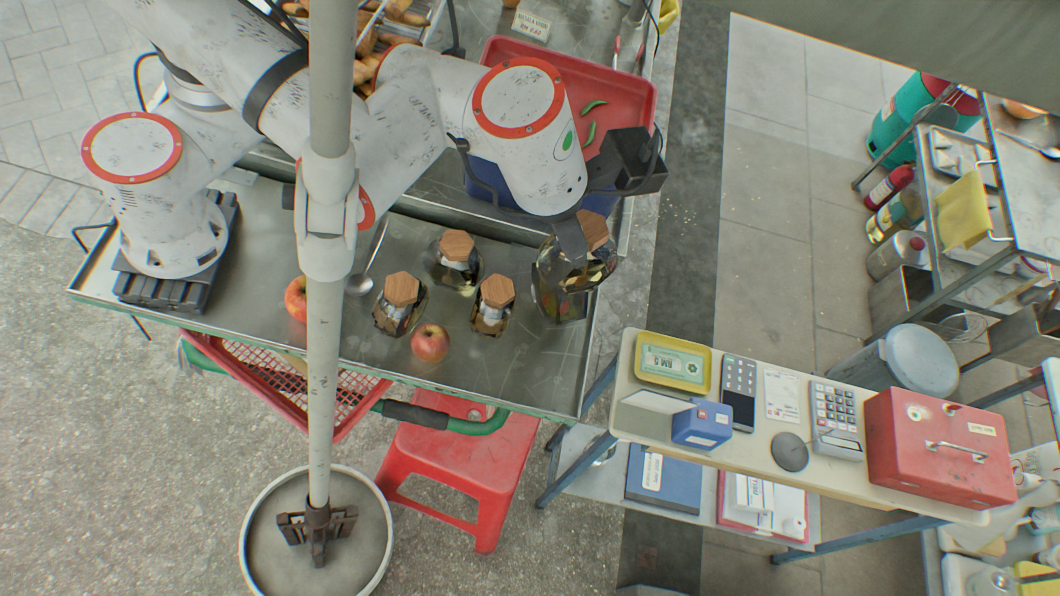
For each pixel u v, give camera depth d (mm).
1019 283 2228
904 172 2633
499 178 1119
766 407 1349
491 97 558
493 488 1464
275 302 1060
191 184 898
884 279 2510
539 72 557
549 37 1431
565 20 1467
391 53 608
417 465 1488
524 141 545
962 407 1307
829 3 404
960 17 399
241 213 1122
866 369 2113
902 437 1276
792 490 1845
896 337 2049
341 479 1579
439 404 1531
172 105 892
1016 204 1955
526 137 541
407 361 1058
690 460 1410
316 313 603
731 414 1220
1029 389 1703
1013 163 2042
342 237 507
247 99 534
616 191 673
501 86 560
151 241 935
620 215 1229
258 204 1136
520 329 1125
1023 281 2237
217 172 933
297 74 536
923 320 2584
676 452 1384
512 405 1056
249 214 1124
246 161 1151
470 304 1128
